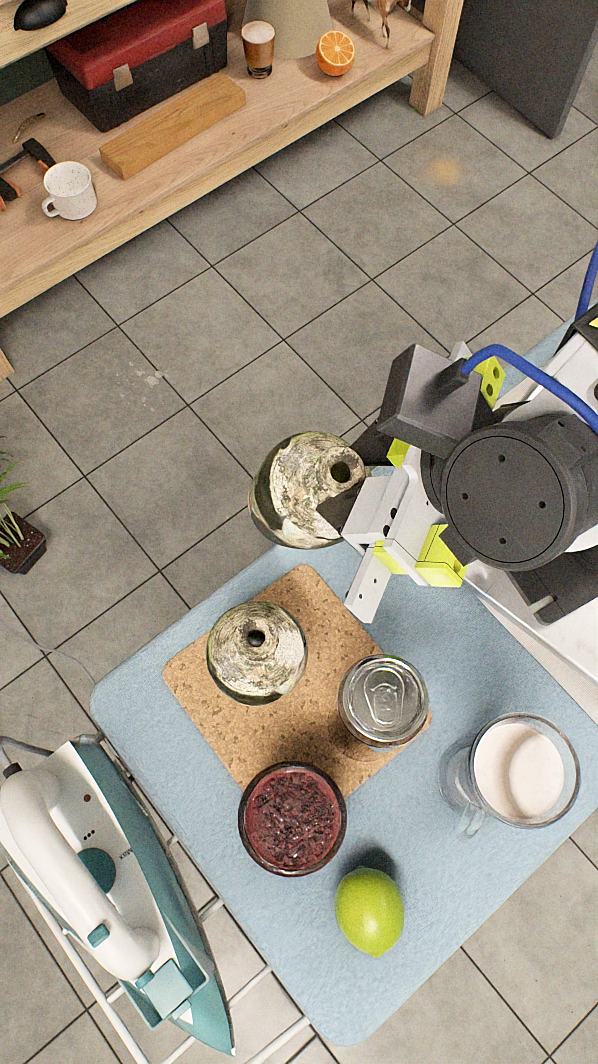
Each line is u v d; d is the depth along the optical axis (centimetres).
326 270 195.1
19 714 152.8
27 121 176.9
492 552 31.4
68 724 152.2
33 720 152.4
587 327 29.8
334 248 197.8
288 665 60.3
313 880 62.8
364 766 65.9
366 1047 132.4
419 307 191.3
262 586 72.2
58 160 175.3
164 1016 54.8
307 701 67.9
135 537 167.2
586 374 31.6
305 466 51.9
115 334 186.9
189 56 177.3
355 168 208.3
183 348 185.6
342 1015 59.2
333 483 48.7
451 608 71.6
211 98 178.2
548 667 69.5
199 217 201.0
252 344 186.4
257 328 188.1
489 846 64.0
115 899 58.0
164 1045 132.1
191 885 141.7
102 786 61.4
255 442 176.4
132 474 172.9
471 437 30.7
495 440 30.0
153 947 54.3
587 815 65.3
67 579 163.4
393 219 201.8
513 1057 132.2
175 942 57.4
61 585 162.9
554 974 137.1
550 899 141.7
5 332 186.7
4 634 158.8
